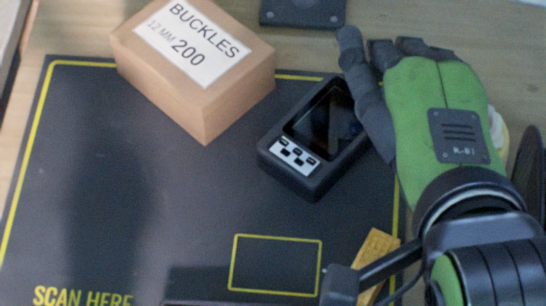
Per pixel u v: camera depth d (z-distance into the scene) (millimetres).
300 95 977
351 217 906
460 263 535
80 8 1043
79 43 1018
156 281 873
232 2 1044
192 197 918
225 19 956
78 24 1031
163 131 957
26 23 1272
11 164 941
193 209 911
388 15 1034
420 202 604
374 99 671
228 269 879
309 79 988
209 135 940
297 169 899
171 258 885
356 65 688
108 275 876
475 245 557
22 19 1131
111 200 917
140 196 919
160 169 934
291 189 918
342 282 568
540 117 965
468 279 527
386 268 587
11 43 1101
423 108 642
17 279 874
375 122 659
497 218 585
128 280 874
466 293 524
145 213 909
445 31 1022
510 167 935
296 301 862
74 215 909
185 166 936
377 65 692
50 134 956
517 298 523
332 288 563
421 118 639
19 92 986
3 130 962
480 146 631
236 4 1043
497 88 983
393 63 668
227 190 922
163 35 946
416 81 653
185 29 950
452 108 645
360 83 681
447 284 534
